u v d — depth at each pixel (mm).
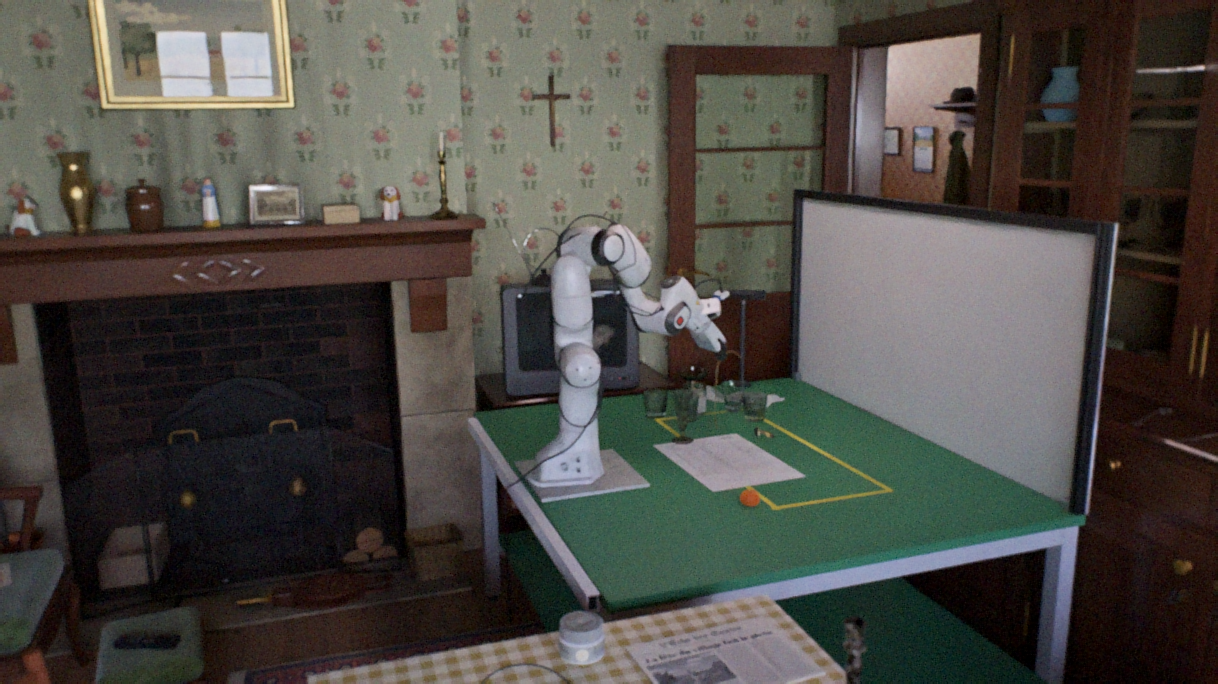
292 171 3387
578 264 2578
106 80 3135
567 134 4150
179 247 3214
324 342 3988
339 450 4100
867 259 3235
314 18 3306
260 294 3876
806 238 3601
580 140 4173
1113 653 2492
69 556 3423
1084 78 2718
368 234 3364
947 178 6941
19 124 3101
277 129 3343
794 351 3719
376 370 4078
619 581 2106
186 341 3820
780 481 2678
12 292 3126
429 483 3757
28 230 3060
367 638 3236
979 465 2779
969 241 2747
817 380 3613
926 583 3253
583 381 2561
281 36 3265
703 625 1822
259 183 3361
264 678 2999
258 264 3341
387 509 4221
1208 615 2209
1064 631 2496
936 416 2957
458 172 3566
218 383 3865
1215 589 2150
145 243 3073
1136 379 2630
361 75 3391
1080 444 2390
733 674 1647
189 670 2679
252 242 3269
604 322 3874
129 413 3810
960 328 2816
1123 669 2464
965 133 6853
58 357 3463
